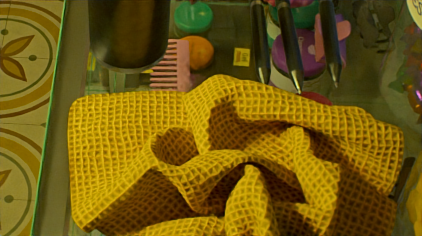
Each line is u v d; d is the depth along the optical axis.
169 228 0.650
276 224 0.617
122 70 0.755
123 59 0.743
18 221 1.797
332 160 0.701
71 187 0.688
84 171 0.697
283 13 0.793
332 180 0.636
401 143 0.678
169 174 0.633
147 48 0.736
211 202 0.663
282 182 0.667
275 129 0.721
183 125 0.725
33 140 1.928
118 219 0.666
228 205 0.640
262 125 0.721
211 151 0.686
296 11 1.438
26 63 2.073
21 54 2.091
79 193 0.682
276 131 0.720
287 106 0.691
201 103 0.711
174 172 0.633
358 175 0.663
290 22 0.785
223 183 0.664
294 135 0.695
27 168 1.881
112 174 0.693
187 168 0.638
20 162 1.891
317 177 0.644
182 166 0.645
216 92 0.702
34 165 1.885
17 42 2.117
